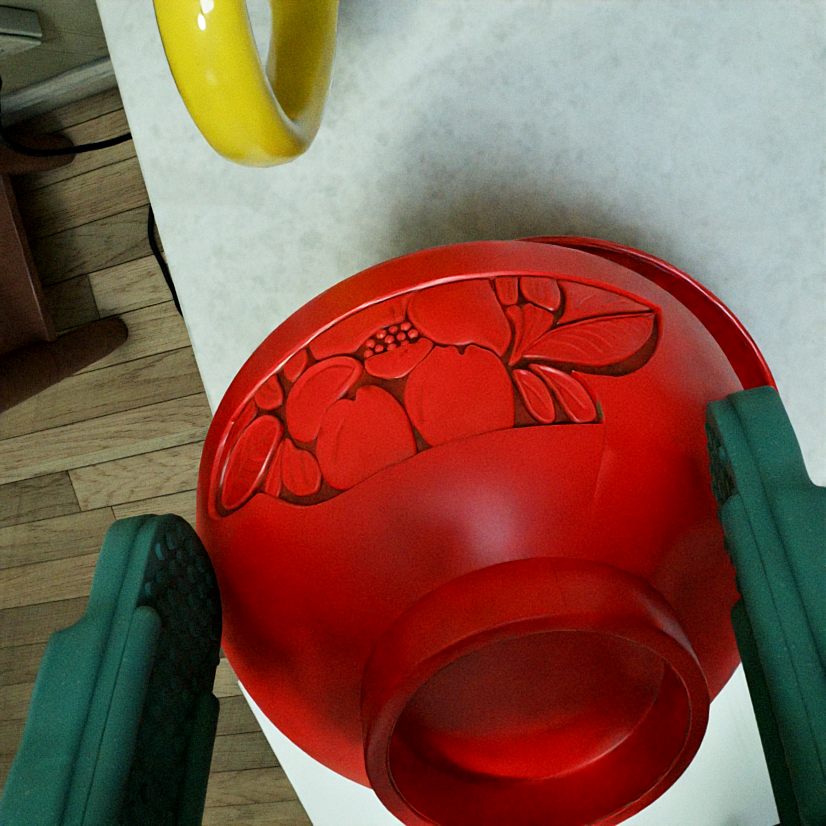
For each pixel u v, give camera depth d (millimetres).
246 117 199
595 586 151
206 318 337
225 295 334
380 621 160
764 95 288
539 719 173
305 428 168
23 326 1047
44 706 136
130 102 322
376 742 155
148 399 1230
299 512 164
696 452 164
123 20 315
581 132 300
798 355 306
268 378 181
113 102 1138
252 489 172
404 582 158
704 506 164
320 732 179
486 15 296
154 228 1171
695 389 169
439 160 310
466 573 156
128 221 1174
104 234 1184
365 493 159
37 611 1347
